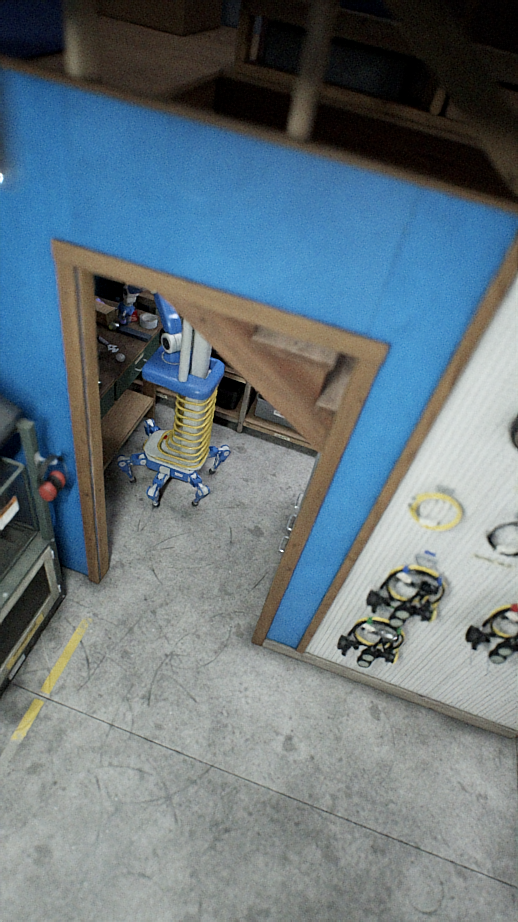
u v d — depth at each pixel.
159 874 2.186
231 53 2.317
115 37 2.147
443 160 2.050
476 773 2.670
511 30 1.966
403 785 2.576
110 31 2.214
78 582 3.022
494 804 2.584
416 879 2.322
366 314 1.473
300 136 1.235
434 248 1.302
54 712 2.539
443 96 1.915
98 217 1.519
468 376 1.514
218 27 2.727
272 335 1.790
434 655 2.523
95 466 2.376
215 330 1.824
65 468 2.400
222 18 2.955
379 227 1.308
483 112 1.175
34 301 1.801
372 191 1.258
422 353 1.500
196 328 1.842
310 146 1.216
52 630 2.808
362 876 2.297
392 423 1.693
